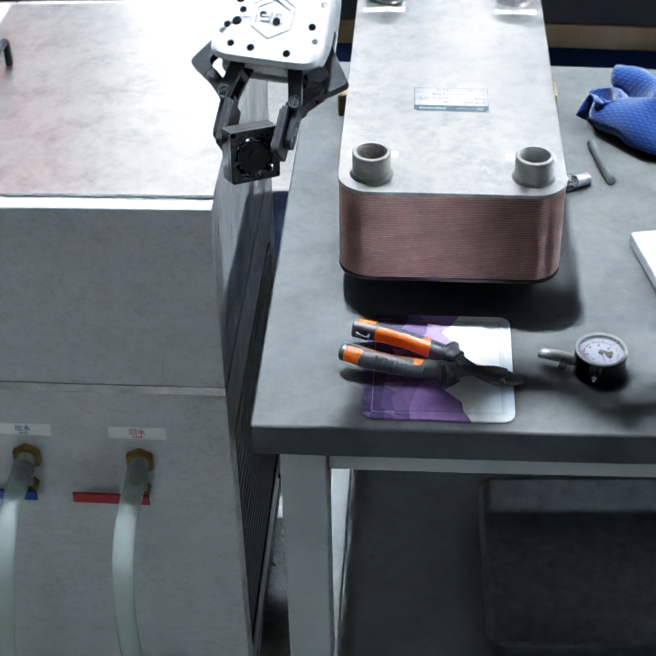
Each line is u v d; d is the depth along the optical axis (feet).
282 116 3.802
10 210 4.745
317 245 5.389
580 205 5.587
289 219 5.537
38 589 5.941
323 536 4.985
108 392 5.222
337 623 6.523
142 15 5.900
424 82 5.410
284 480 4.827
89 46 5.674
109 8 5.969
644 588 6.638
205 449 5.367
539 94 5.322
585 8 6.496
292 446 4.616
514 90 5.350
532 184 4.783
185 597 5.903
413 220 4.847
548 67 5.502
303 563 5.079
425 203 4.802
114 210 4.719
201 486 5.490
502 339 4.895
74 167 4.903
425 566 6.799
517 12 5.914
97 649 6.164
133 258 4.837
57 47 5.677
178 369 5.131
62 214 4.742
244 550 5.877
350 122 5.165
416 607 6.591
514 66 5.511
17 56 5.623
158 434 5.334
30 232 4.796
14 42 5.730
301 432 4.576
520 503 7.055
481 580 6.718
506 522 7.015
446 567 6.790
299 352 4.868
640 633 6.417
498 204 4.781
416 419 4.571
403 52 5.620
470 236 4.871
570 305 5.057
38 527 5.701
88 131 5.106
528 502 7.051
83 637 6.119
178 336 5.036
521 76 5.442
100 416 5.299
